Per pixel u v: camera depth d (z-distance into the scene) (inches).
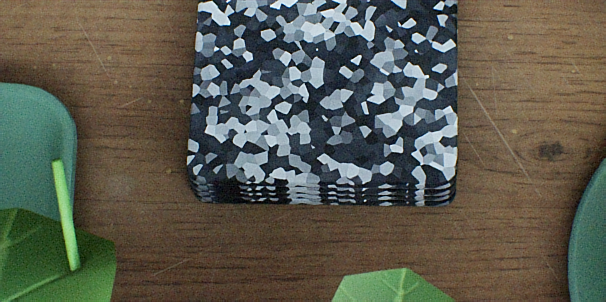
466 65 24.72
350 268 23.52
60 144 23.92
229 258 23.69
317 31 24.04
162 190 24.18
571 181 23.87
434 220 23.74
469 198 23.85
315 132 23.38
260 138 23.40
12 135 24.50
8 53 25.25
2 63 25.18
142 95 24.82
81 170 24.38
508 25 24.95
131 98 24.82
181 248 23.79
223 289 23.50
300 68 23.81
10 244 13.47
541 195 23.80
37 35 25.34
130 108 24.75
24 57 25.20
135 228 23.96
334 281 23.45
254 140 23.39
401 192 23.28
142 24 25.32
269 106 23.59
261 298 23.41
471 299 23.23
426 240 23.63
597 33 24.81
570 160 24.00
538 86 24.51
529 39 24.83
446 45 23.82
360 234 23.72
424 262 23.49
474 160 24.09
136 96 24.82
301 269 23.56
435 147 23.19
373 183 23.05
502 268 23.39
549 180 23.89
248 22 24.16
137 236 23.91
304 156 23.24
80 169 24.39
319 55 23.88
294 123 23.46
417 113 23.41
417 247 23.59
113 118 24.70
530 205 23.75
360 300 12.26
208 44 24.05
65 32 25.34
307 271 23.54
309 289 23.43
